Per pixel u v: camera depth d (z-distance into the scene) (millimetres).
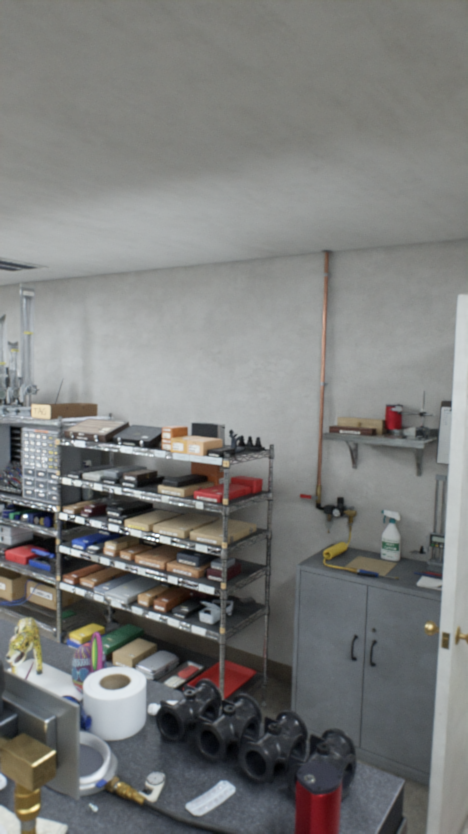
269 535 3125
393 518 2986
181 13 1082
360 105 1442
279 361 3400
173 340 3823
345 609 2757
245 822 1124
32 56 1243
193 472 3244
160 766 1282
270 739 1255
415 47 1174
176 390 3829
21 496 3878
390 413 2932
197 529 2974
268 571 3139
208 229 2757
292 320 3342
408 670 2602
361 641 2720
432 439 2845
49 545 4099
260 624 3556
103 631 3546
